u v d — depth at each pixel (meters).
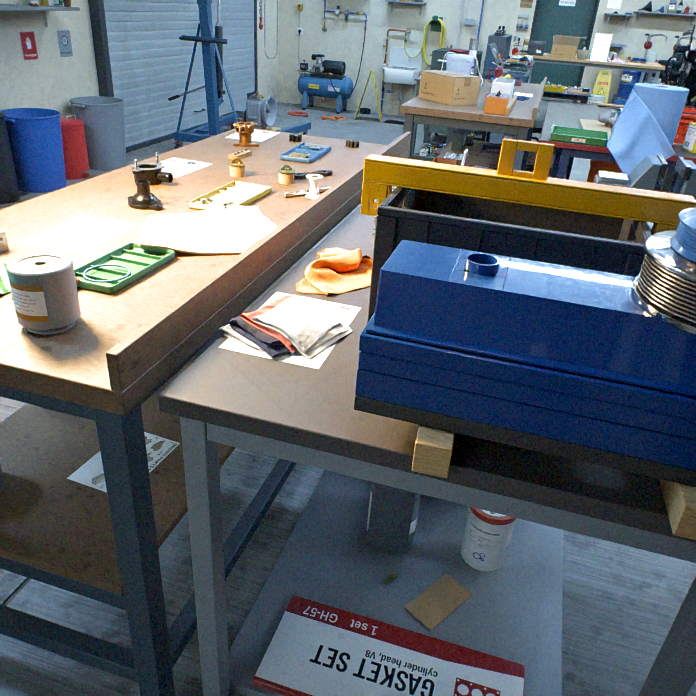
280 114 8.291
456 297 0.717
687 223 0.651
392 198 1.003
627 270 0.892
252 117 6.583
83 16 5.175
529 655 1.353
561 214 1.161
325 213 1.591
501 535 1.484
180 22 6.349
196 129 6.205
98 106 5.028
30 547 1.206
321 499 1.731
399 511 1.510
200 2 5.282
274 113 6.780
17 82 4.669
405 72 8.212
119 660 1.273
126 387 0.878
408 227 0.967
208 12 5.328
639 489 0.760
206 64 5.549
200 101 7.009
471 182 1.027
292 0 8.536
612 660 1.569
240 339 1.011
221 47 5.658
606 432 0.702
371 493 1.525
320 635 1.345
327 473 1.827
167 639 1.240
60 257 1.000
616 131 3.262
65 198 1.615
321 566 1.528
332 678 1.262
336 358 0.989
